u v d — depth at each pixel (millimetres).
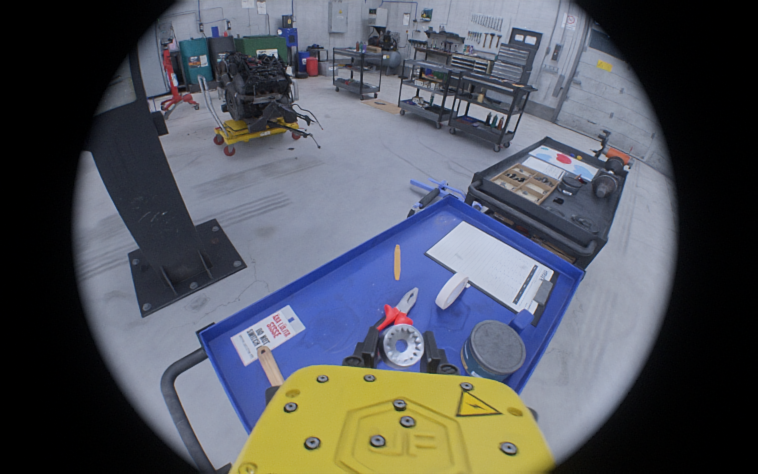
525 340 538
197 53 4693
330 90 5505
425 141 3615
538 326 566
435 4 5972
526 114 5559
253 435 73
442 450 70
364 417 83
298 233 1965
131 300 1381
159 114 1064
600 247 767
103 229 1795
